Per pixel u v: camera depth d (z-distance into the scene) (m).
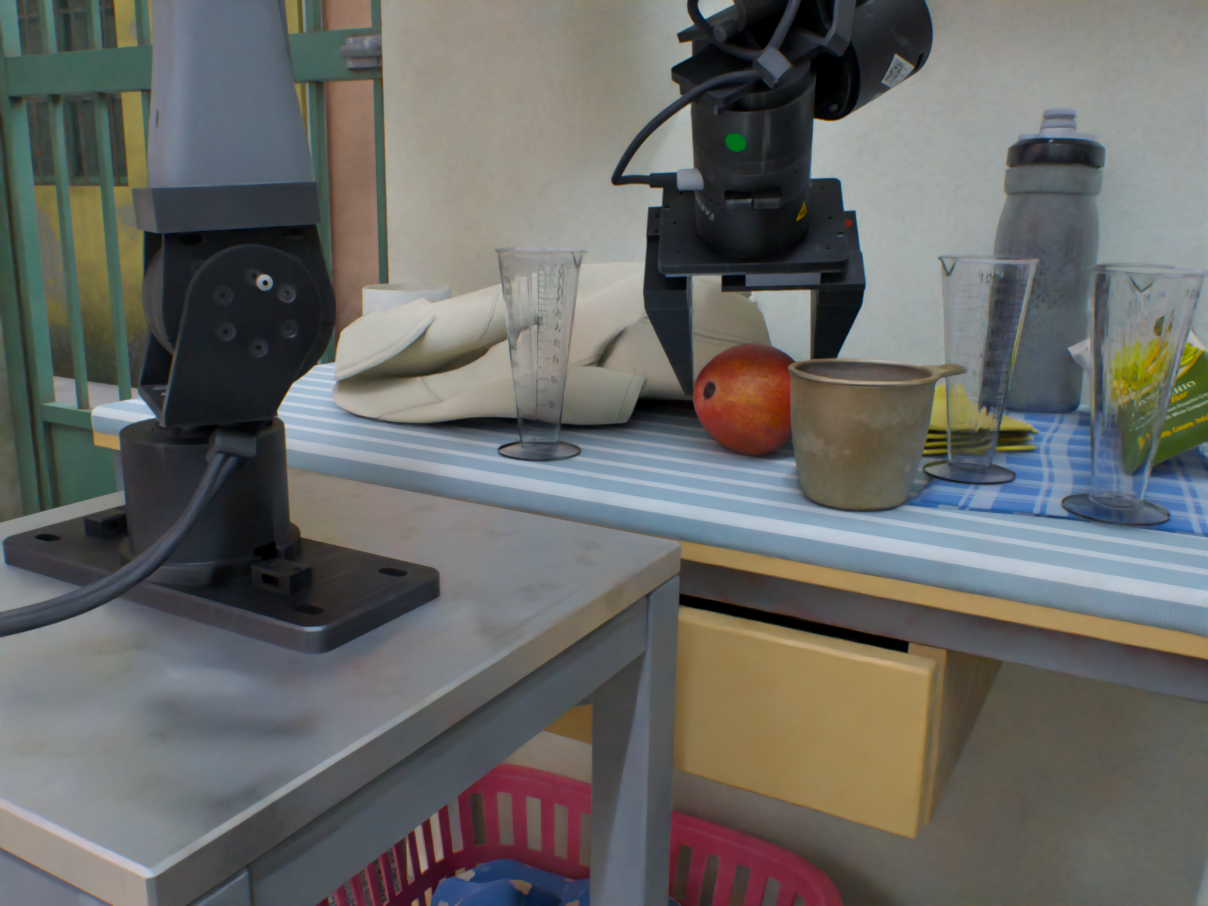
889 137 0.899
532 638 0.399
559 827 1.227
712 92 0.498
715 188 0.550
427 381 0.777
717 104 0.498
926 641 0.521
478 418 0.755
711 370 0.639
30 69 1.696
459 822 1.137
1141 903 0.922
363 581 0.421
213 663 0.369
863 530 0.516
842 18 0.513
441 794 0.362
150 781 0.295
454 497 0.627
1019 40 0.836
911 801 0.521
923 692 0.507
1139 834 0.912
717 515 0.546
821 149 0.929
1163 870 0.908
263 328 0.404
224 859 0.276
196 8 0.374
